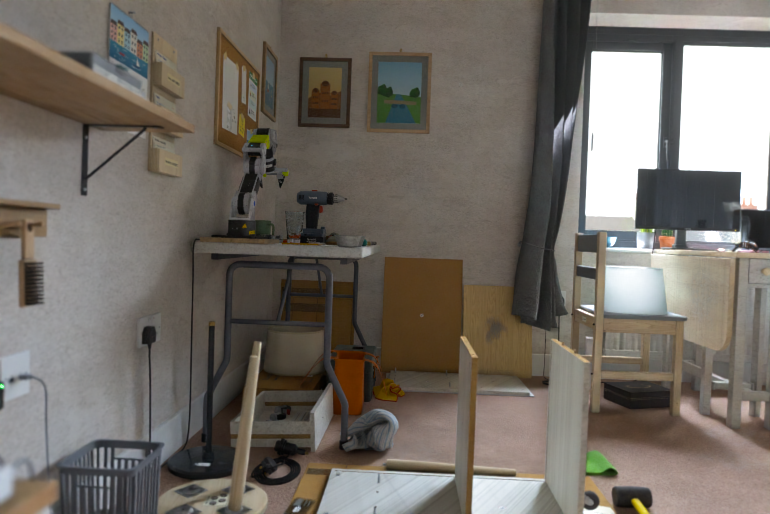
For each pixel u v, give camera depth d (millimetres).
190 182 2097
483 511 1592
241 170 2723
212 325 1876
